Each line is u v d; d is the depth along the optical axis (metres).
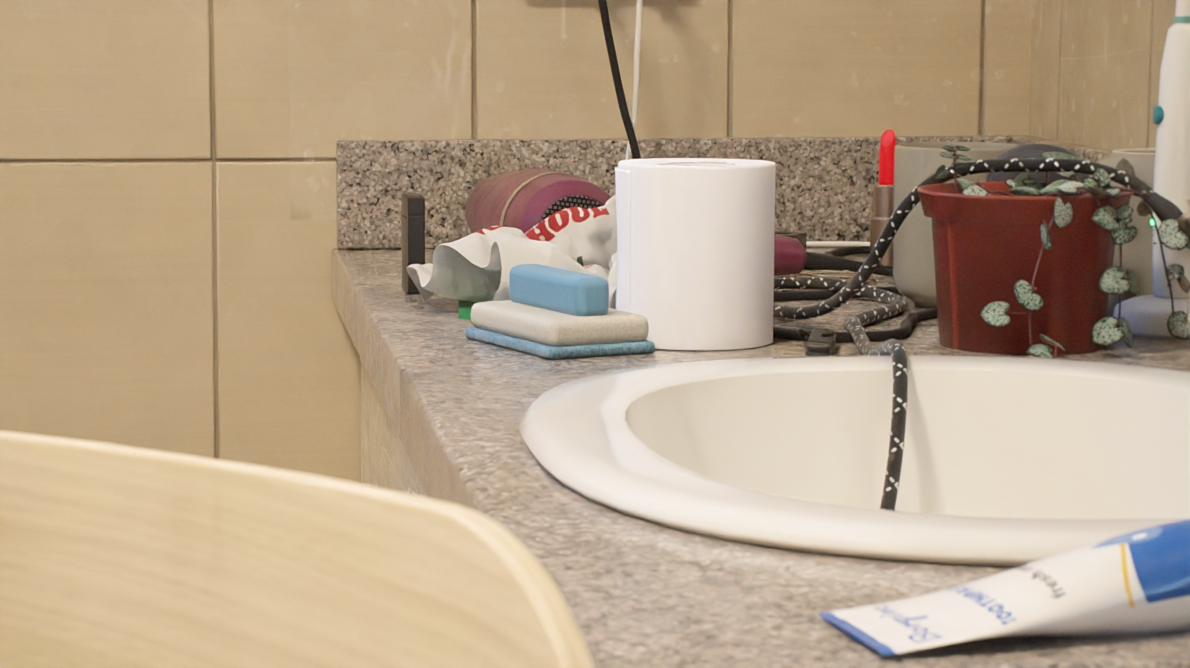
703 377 1.421
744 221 1.589
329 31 2.186
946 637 0.878
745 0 2.221
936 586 0.975
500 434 1.299
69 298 2.186
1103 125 2.079
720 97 2.228
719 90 2.227
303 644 0.725
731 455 1.429
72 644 0.784
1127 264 1.710
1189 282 1.660
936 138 2.232
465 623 0.668
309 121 2.192
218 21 2.175
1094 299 1.582
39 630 0.791
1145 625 0.901
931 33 2.242
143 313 2.194
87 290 2.187
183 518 0.759
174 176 2.185
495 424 1.328
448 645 0.674
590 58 2.212
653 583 0.978
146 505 0.768
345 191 2.181
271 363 2.210
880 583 0.980
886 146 1.978
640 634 0.902
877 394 1.456
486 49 2.202
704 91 2.226
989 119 2.256
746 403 1.435
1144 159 1.710
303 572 0.725
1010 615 0.885
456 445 1.268
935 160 1.769
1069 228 1.563
